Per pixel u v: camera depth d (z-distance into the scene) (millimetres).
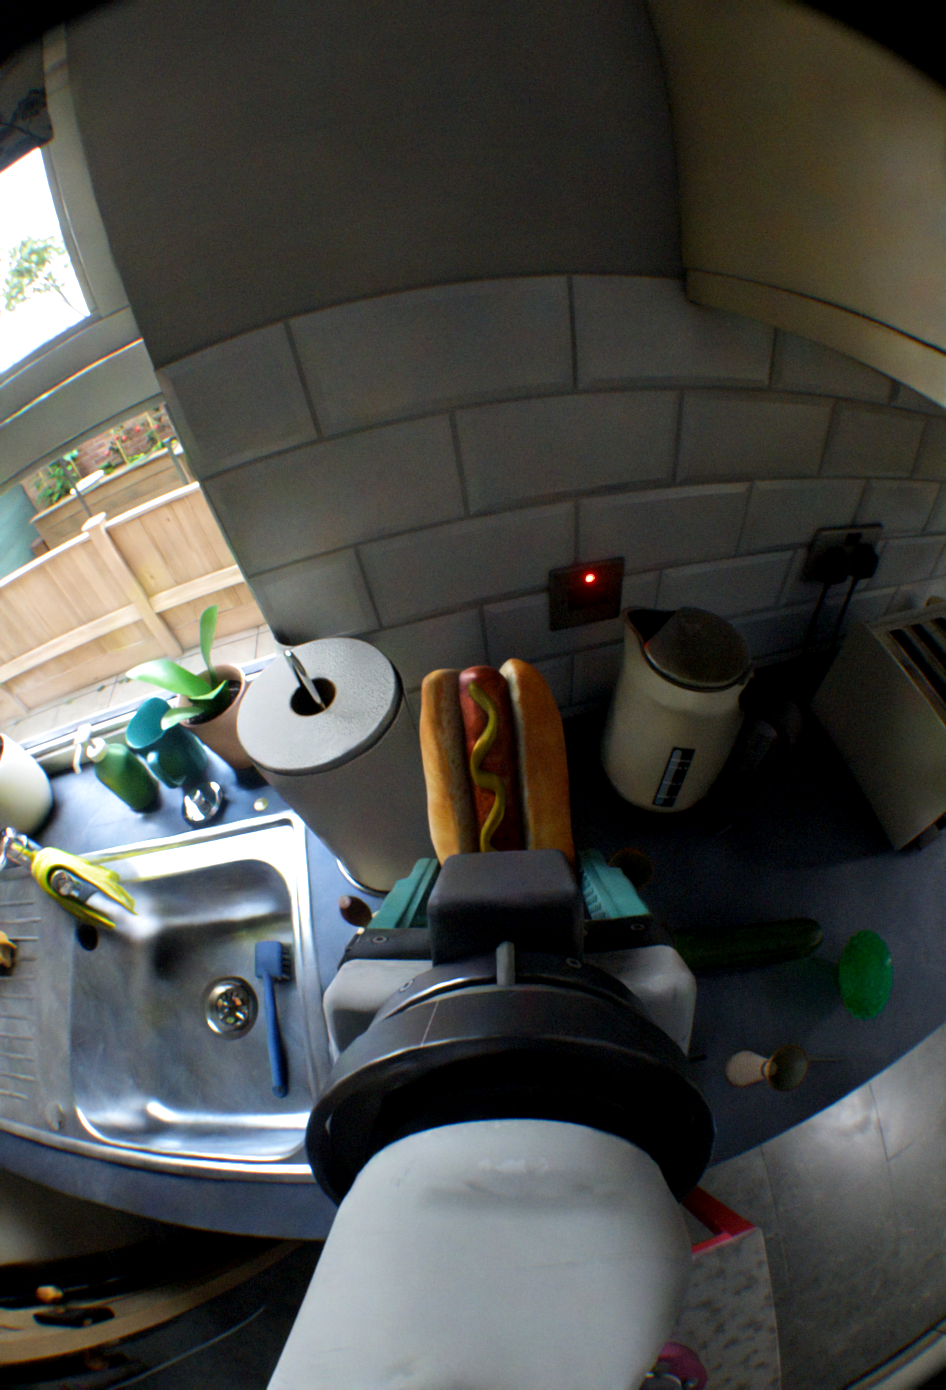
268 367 288
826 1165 755
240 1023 653
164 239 187
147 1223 729
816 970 438
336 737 370
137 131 100
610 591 527
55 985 535
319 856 626
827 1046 381
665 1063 57
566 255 256
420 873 214
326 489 382
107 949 648
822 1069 367
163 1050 616
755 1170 822
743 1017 430
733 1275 262
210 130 124
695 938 453
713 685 411
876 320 137
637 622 502
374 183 194
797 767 596
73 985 540
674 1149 61
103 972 616
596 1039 57
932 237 65
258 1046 622
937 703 400
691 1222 771
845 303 149
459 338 301
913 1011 366
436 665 574
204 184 161
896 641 457
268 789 699
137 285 208
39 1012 507
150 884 646
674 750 466
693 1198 472
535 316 292
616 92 127
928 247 73
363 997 96
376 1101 65
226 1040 629
